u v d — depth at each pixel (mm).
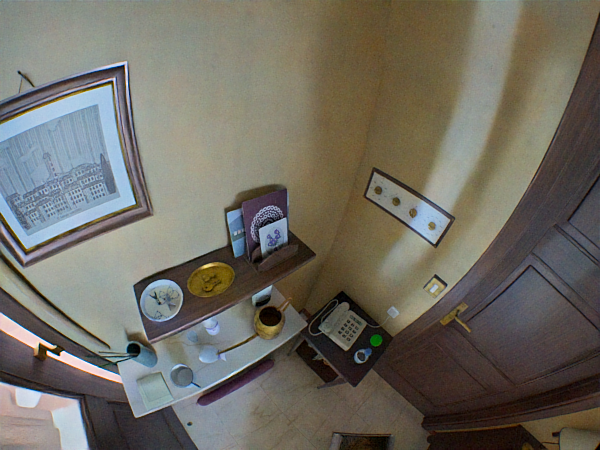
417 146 558
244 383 1053
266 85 357
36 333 206
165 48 203
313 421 870
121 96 199
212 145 367
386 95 575
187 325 356
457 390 546
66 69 120
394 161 658
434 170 533
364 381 1102
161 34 184
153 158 303
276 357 1286
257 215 472
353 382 663
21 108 91
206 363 560
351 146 682
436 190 548
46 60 90
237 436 753
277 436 776
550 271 217
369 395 999
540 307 239
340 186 790
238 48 273
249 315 748
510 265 365
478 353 472
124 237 335
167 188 353
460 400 519
